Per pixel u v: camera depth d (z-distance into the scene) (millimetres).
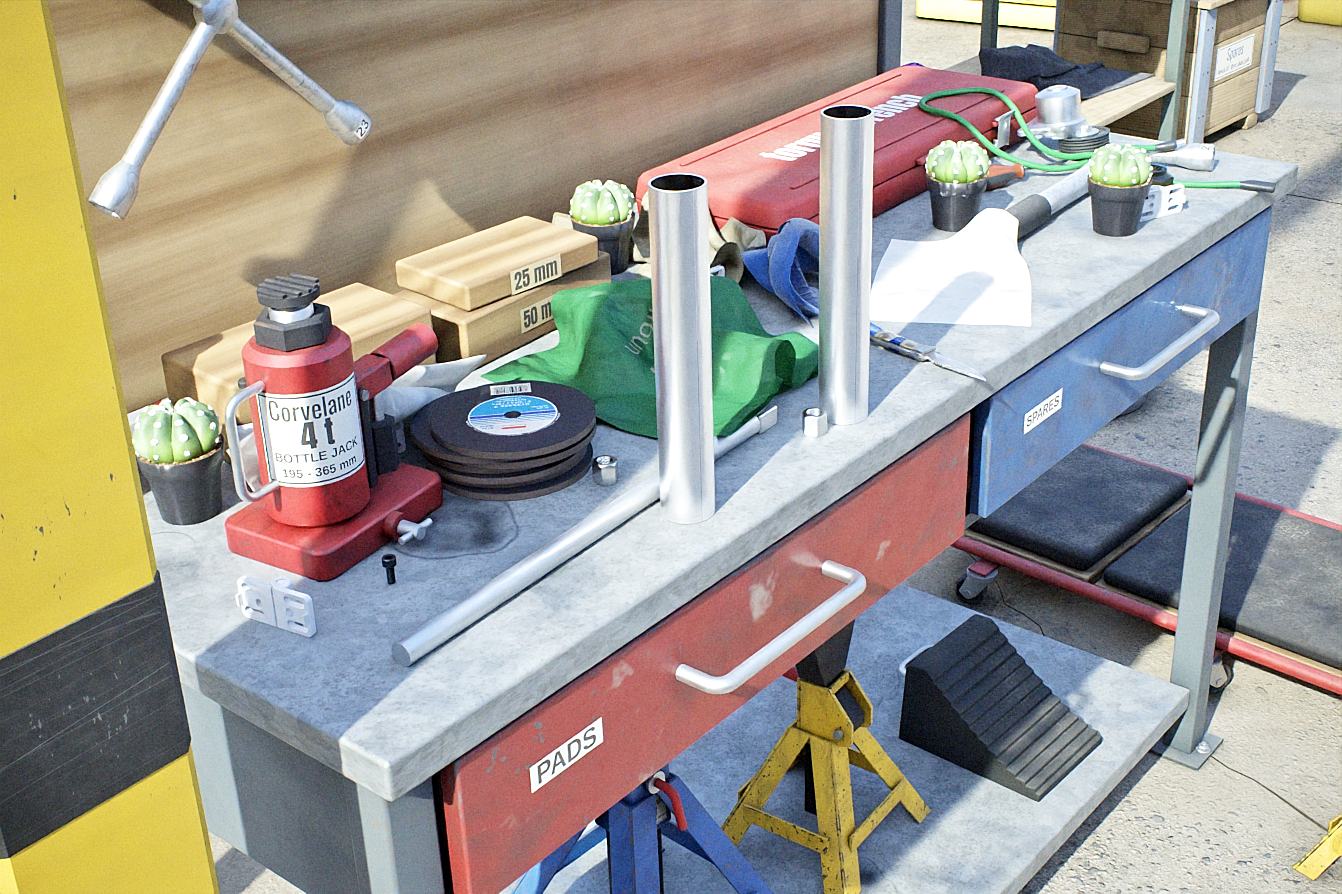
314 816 1107
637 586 1161
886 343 1495
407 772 1010
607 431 1376
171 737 888
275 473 1181
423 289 1513
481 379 1475
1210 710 2347
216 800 1192
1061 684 2234
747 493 1274
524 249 1544
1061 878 2057
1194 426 3119
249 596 1134
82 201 769
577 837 1731
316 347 1153
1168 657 2464
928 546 1467
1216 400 2039
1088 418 1660
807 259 1635
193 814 915
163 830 901
